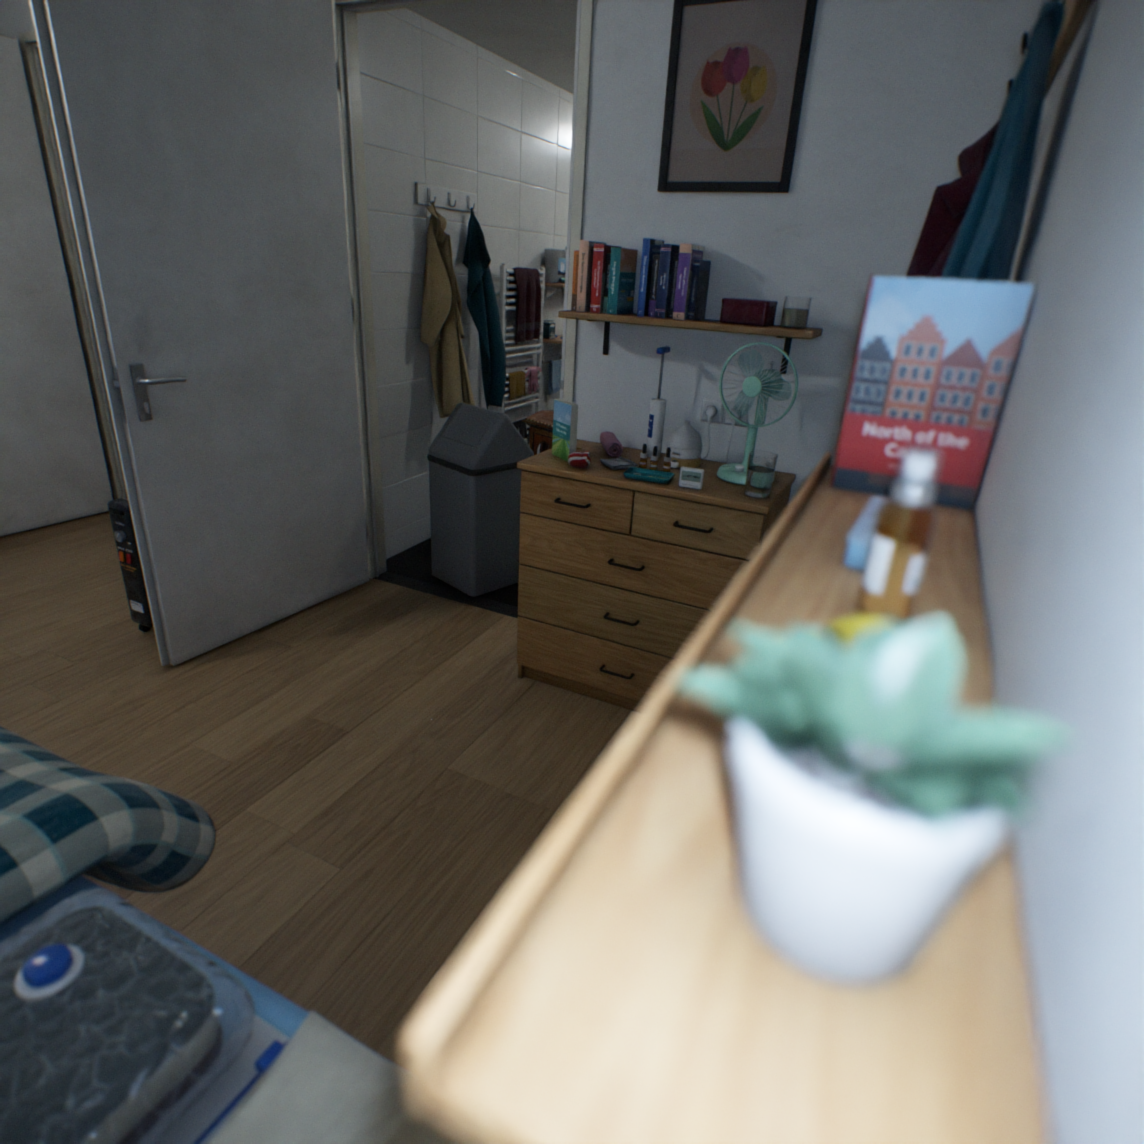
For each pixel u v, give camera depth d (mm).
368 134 2998
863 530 604
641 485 2203
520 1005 228
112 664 2667
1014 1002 237
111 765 2152
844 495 791
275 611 2999
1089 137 584
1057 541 367
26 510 3788
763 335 2336
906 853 200
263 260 2571
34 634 2840
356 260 2957
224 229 2422
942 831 193
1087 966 208
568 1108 200
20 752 1207
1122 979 185
